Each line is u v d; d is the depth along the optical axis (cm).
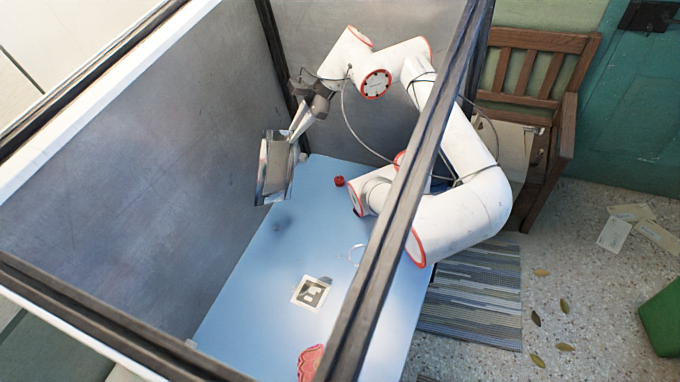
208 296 112.3
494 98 188.5
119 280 79.9
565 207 204.8
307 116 98.1
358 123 124.0
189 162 90.9
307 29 102.0
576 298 175.1
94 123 66.2
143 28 67.3
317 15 97.2
